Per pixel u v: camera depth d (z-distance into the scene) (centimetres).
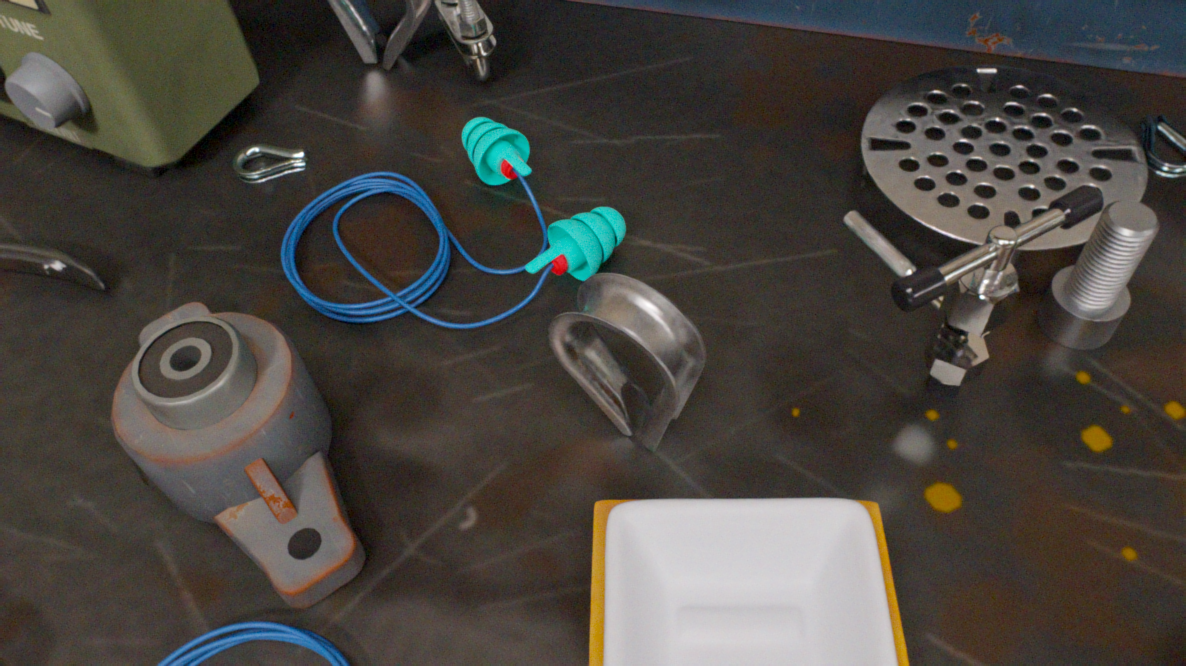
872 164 44.2
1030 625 32.6
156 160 48.4
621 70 53.1
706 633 30.8
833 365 39.8
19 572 36.8
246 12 59.6
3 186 51.1
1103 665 31.6
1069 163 46.0
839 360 40.0
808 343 40.6
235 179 50.0
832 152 47.7
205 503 35.7
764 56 52.9
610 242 42.6
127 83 44.8
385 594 35.1
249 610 35.1
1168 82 49.0
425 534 36.5
